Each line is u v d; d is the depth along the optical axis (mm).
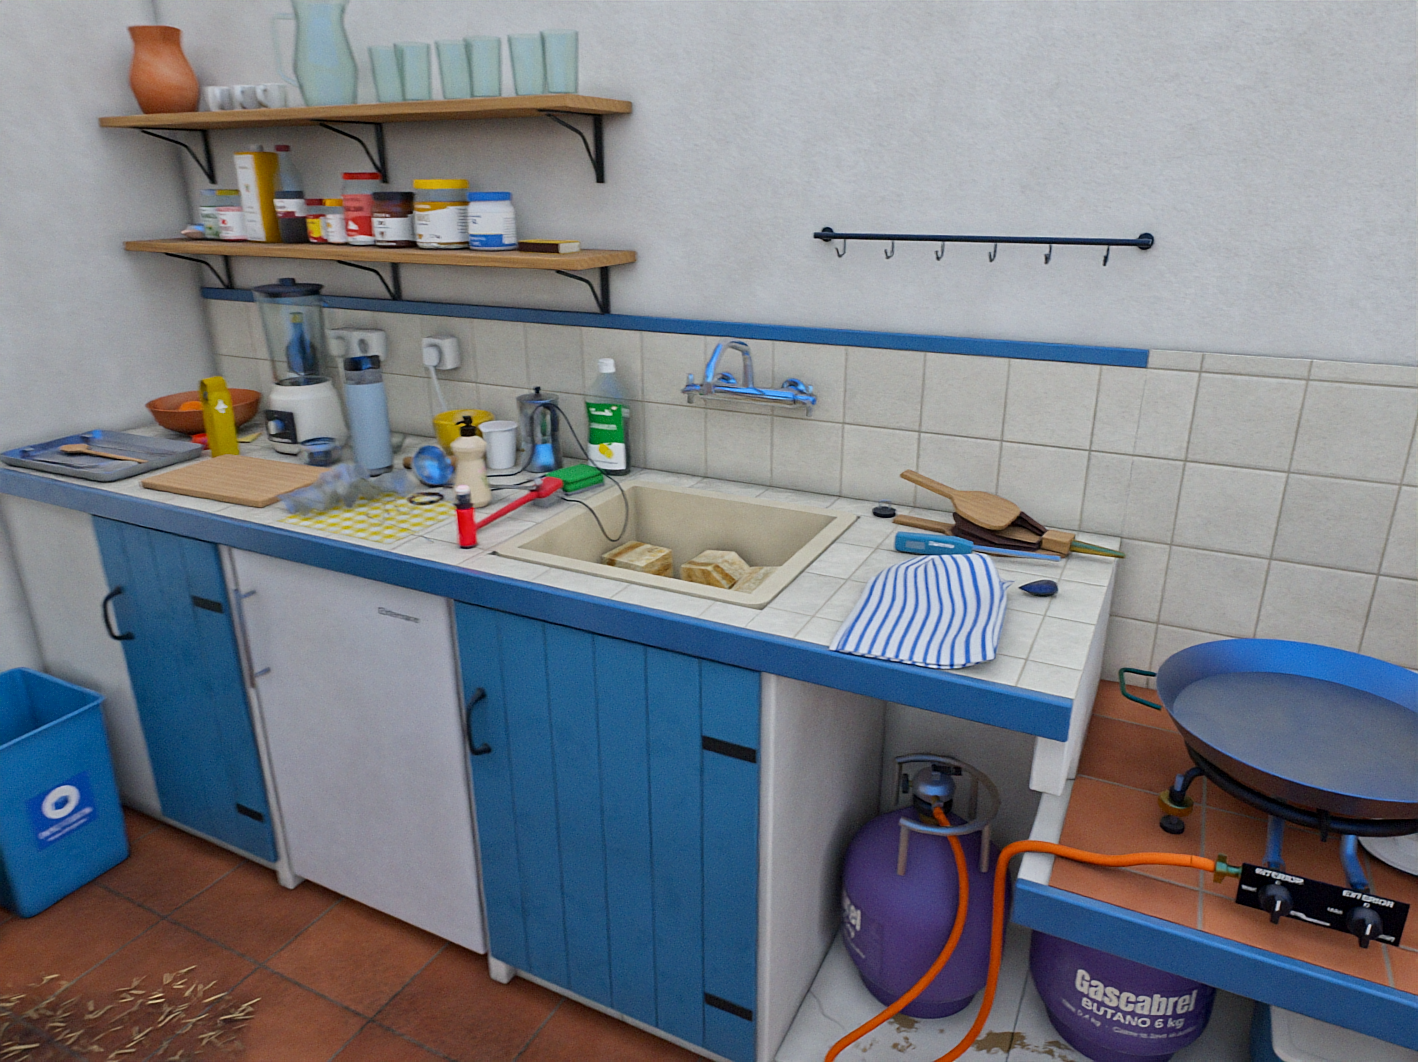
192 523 1848
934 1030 1708
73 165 2245
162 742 2173
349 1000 1865
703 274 1909
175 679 2067
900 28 1607
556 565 1571
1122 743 1580
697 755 1462
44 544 2175
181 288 2527
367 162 2204
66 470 2058
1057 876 1282
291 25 2182
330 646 1815
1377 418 1461
